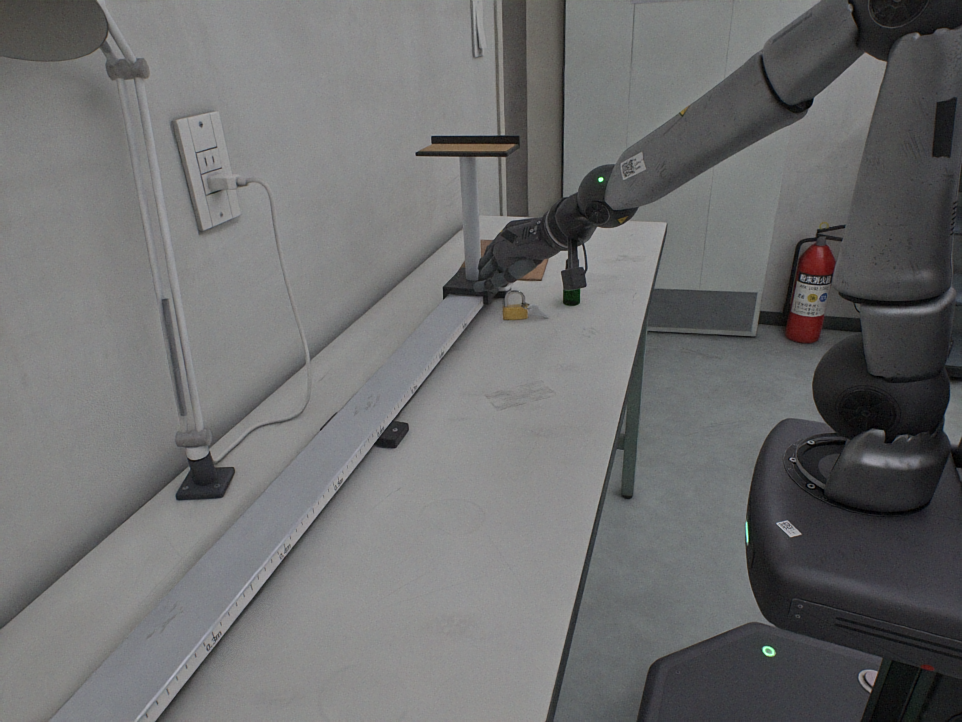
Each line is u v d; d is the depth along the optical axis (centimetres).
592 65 235.2
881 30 50.8
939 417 61.0
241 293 82.7
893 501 62.8
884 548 60.2
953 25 48.9
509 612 54.0
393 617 54.2
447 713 46.4
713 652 109.4
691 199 248.0
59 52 48.7
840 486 64.3
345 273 107.2
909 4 48.8
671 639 141.7
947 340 58.8
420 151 101.9
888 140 53.3
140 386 68.8
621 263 127.3
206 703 48.1
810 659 107.2
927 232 54.8
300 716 46.8
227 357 81.5
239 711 47.4
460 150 100.3
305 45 90.1
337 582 57.9
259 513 62.2
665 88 232.9
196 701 48.3
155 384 70.7
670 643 140.8
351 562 60.0
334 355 98.2
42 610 56.9
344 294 107.6
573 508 64.9
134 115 64.5
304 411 84.2
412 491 68.7
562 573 57.5
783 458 72.7
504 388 86.7
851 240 58.5
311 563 60.2
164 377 71.8
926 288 56.3
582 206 79.2
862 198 56.5
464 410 82.4
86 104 59.4
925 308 56.6
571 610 53.9
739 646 110.1
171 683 46.8
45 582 60.5
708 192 245.4
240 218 81.1
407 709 46.8
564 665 51.1
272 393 91.3
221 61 75.1
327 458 69.6
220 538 59.5
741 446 202.1
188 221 72.8
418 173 130.6
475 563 59.1
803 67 55.9
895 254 56.0
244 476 72.6
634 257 129.9
